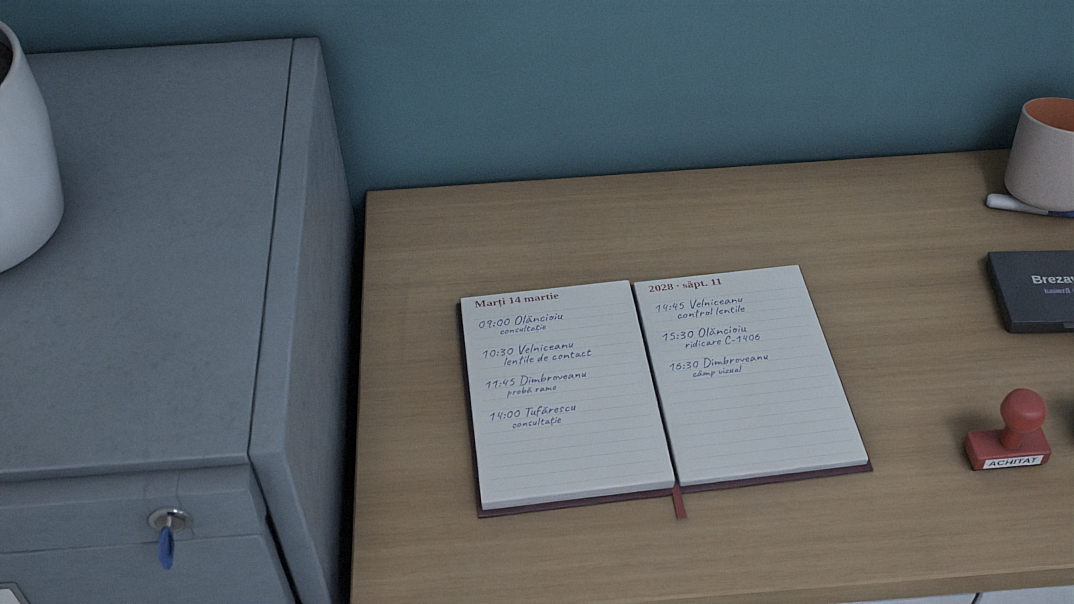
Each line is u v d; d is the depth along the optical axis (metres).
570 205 1.149
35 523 0.756
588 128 1.139
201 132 0.954
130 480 0.753
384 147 1.138
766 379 0.993
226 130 0.955
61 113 0.973
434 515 0.927
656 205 1.146
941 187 1.154
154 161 0.932
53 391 0.786
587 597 0.878
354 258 1.169
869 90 1.130
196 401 0.778
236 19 1.024
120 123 0.963
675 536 0.910
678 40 1.073
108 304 0.835
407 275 1.094
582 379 0.992
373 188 1.174
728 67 1.099
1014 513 0.917
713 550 0.901
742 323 1.033
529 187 1.167
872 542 0.903
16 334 0.819
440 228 1.132
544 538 0.911
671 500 0.931
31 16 1.008
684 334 1.026
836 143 1.175
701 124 1.145
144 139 0.949
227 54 1.020
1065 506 0.920
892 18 1.072
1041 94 1.149
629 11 1.047
